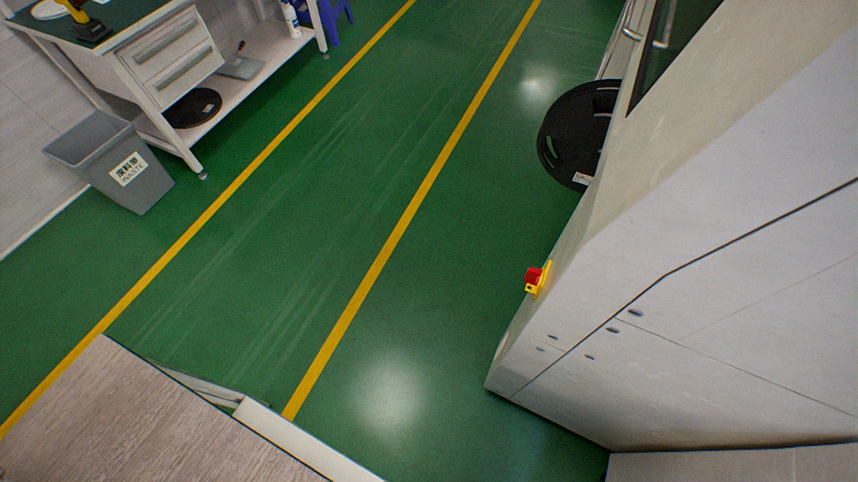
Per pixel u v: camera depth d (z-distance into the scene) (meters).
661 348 0.527
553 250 0.733
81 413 0.609
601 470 1.198
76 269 1.660
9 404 1.355
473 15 2.754
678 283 0.403
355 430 1.281
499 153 1.976
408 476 1.204
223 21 2.292
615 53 1.265
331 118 2.165
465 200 1.812
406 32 2.650
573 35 2.576
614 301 0.488
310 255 1.667
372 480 1.006
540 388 0.964
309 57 2.513
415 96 2.253
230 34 2.369
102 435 0.591
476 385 1.351
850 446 0.472
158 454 0.574
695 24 1.101
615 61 1.286
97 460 0.572
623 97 0.593
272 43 2.296
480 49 2.509
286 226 1.757
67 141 1.581
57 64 1.595
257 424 1.088
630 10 0.697
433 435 1.267
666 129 0.357
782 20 0.254
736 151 0.265
